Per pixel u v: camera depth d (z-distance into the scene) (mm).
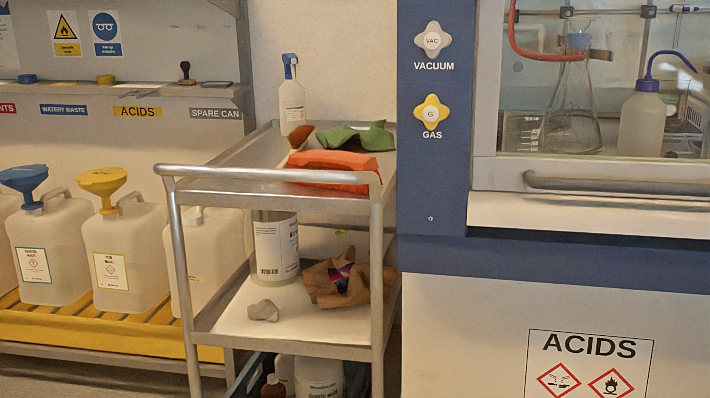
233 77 1890
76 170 2112
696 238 899
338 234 1822
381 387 1314
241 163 1508
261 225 1538
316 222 2007
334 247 1745
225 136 1958
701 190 884
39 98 2052
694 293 942
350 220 1980
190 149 1998
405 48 906
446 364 1132
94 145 2066
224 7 1699
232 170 1136
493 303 1075
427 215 981
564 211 937
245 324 1432
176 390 2061
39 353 2003
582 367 1078
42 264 1939
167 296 2173
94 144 2065
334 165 1295
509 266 989
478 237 986
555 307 1053
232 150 1579
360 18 1772
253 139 1713
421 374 1150
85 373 2161
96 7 1908
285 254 1574
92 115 2032
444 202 969
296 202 1214
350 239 1797
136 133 2020
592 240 965
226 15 1833
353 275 1485
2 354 2282
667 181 933
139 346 1938
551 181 924
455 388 1145
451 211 971
